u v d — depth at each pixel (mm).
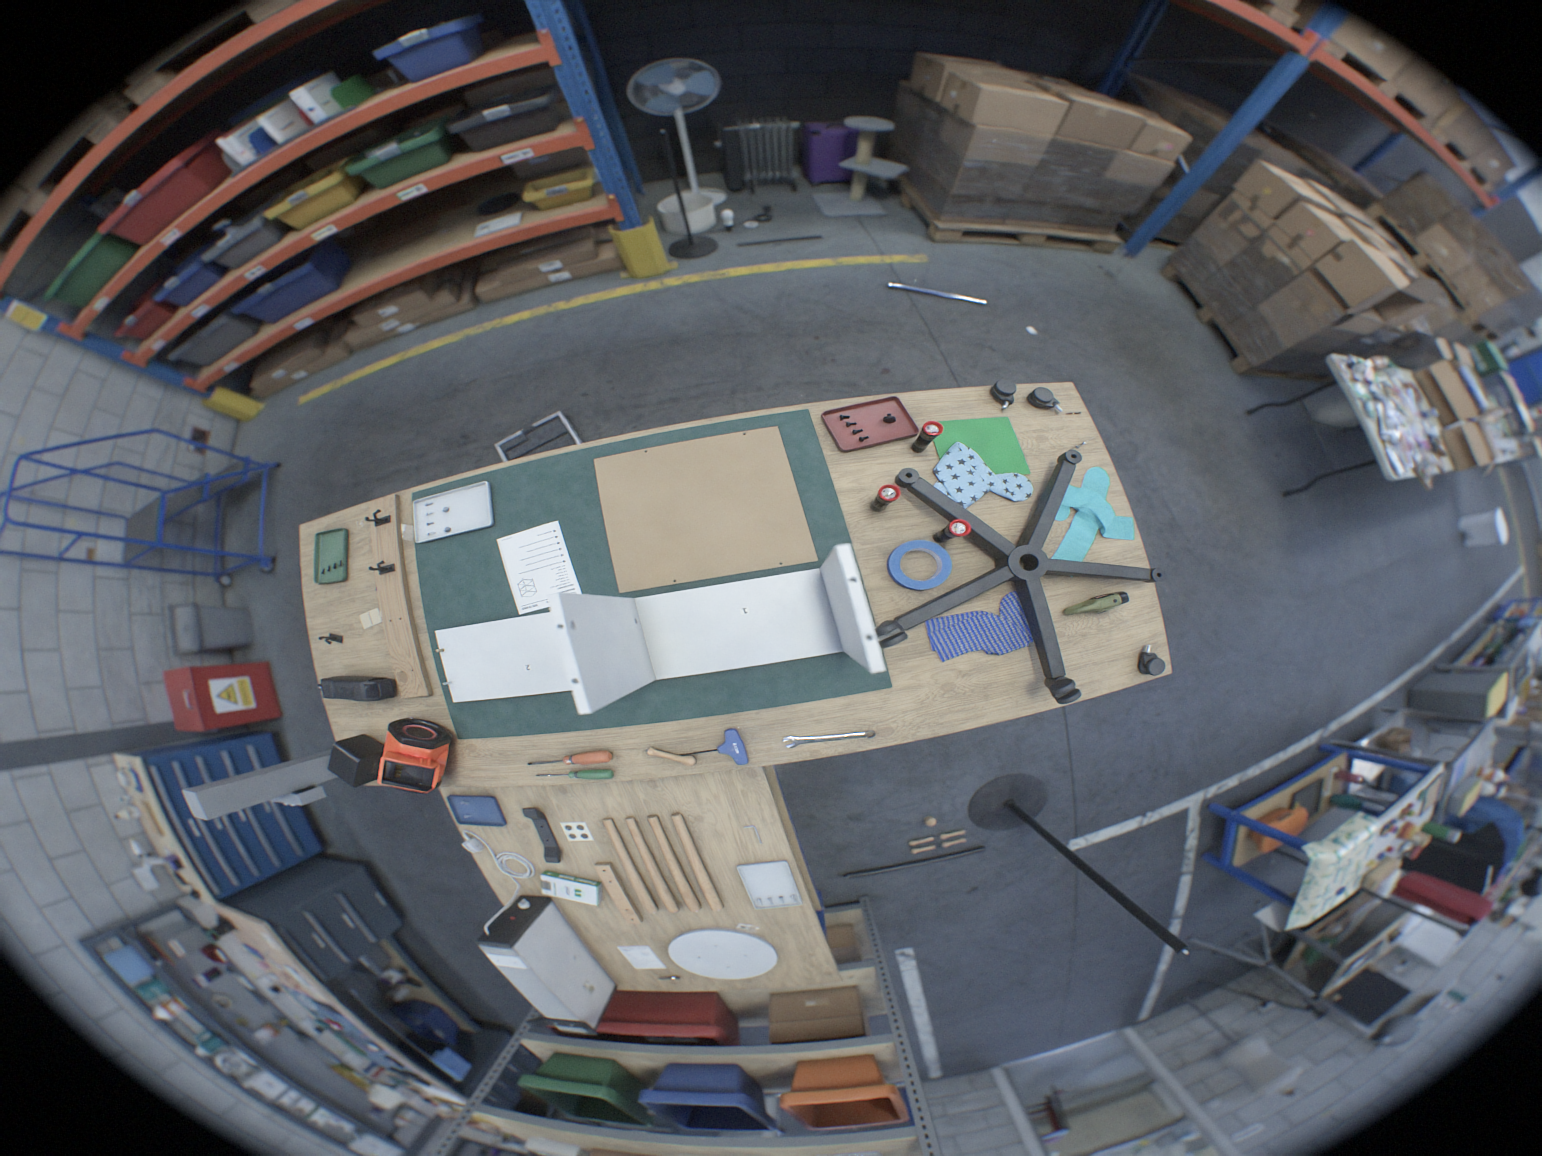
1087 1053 1390
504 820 1097
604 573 949
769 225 2015
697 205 1959
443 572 951
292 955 757
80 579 830
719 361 1906
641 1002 1023
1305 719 1703
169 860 668
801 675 926
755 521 956
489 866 1088
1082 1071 1339
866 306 1939
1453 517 1832
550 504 966
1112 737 1722
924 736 915
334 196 831
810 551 949
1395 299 829
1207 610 1778
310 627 942
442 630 921
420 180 923
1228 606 1778
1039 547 884
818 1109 546
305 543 967
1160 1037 1163
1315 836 1601
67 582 748
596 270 1944
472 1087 754
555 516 963
